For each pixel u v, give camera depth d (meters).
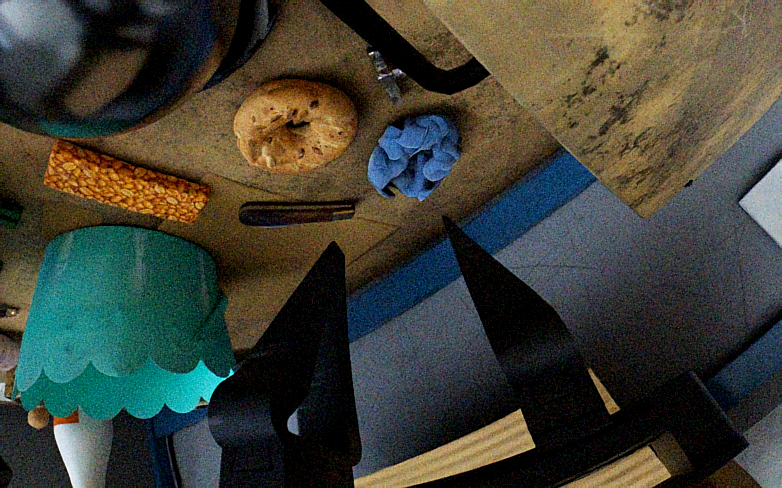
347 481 0.051
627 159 0.092
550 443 0.054
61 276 0.091
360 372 0.351
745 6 0.078
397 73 0.242
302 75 0.207
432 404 0.317
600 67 0.057
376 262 0.396
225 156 0.195
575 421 0.059
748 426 0.243
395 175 0.272
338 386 0.075
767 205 0.362
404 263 0.443
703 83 0.091
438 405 0.316
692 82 0.086
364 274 0.398
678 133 0.105
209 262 0.214
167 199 0.162
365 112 0.257
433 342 0.368
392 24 0.230
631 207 0.135
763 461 0.214
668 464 0.062
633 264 0.384
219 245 0.226
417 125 0.276
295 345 0.067
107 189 0.126
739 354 0.282
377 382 0.340
